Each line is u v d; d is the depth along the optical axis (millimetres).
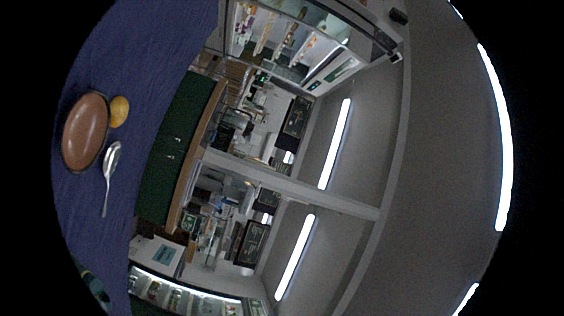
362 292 1323
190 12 410
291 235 3135
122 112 305
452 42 1017
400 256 1169
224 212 5601
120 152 396
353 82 2960
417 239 1093
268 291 3009
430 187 1153
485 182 674
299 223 3043
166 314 1049
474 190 757
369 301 1198
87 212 263
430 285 790
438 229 953
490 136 672
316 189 1270
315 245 2362
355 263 1433
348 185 2223
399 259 1164
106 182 350
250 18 1934
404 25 1577
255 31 2412
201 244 5385
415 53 1606
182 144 785
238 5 1467
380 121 2018
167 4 279
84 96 145
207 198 1090
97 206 314
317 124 3891
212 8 530
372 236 1433
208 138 993
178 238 2777
